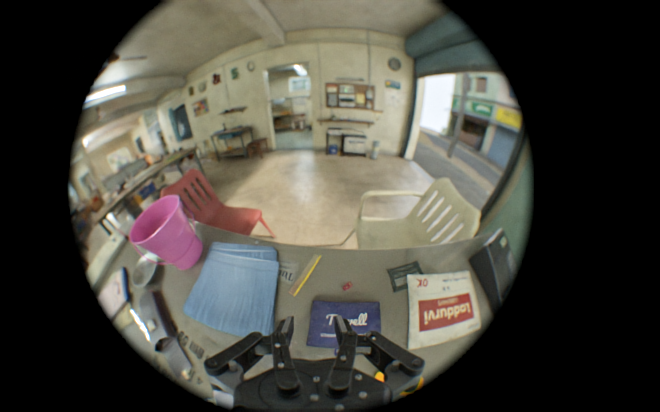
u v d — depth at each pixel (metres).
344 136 2.655
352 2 0.685
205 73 2.305
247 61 2.153
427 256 0.204
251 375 0.065
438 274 0.156
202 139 3.632
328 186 1.947
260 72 2.320
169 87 2.047
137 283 0.122
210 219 0.909
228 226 0.863
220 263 0.229
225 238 0.302
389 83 1.976
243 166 2.801
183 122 3.422
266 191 1.939
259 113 2.950
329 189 1.883
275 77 5.007
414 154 3.060
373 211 1.451
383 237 0.706
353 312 0.144
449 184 0.459
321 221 1.406
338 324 0.084
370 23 1.120
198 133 3.512
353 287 0.194
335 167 2.452
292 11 1.007
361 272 0.216
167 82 1.852
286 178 2.216
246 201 1.766
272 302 0.172
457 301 0.089
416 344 0.069
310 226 1.360
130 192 0.769
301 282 0.214
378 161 2.627
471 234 0.264
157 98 2.708
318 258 0.245
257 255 0.254
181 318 0.118
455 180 1.819
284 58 2.079
